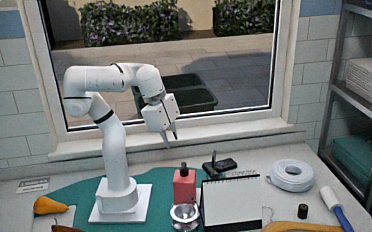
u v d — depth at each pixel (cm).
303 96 159.4
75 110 109.4
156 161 159.4
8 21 122.9
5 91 134.2
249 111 168.3
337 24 146.0
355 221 123.3
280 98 166.5
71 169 153.2
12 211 132.6
